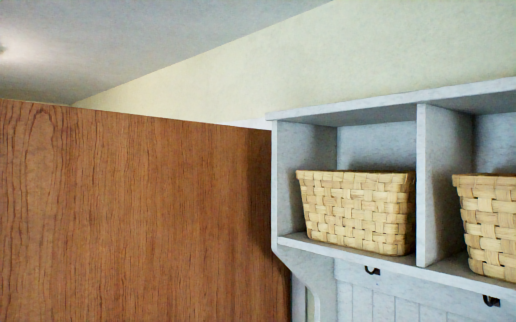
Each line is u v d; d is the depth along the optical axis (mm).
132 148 789
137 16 1258
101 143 737
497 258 588
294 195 964
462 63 857
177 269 882
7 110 613
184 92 1790
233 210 1031
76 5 1173
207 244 955
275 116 901
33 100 3025
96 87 2475
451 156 739
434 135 681
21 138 629
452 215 743
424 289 885
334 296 1084
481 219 598
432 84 907
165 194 854
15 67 1961
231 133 1024
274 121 924
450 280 614
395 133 960
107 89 2541
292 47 1256
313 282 1017
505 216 575
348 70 1088
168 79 1909
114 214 758
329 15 1141
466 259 712
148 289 821
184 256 898
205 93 1653
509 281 583
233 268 1031
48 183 661
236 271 1041
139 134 802
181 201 889
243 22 1305
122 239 772
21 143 629
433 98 621
